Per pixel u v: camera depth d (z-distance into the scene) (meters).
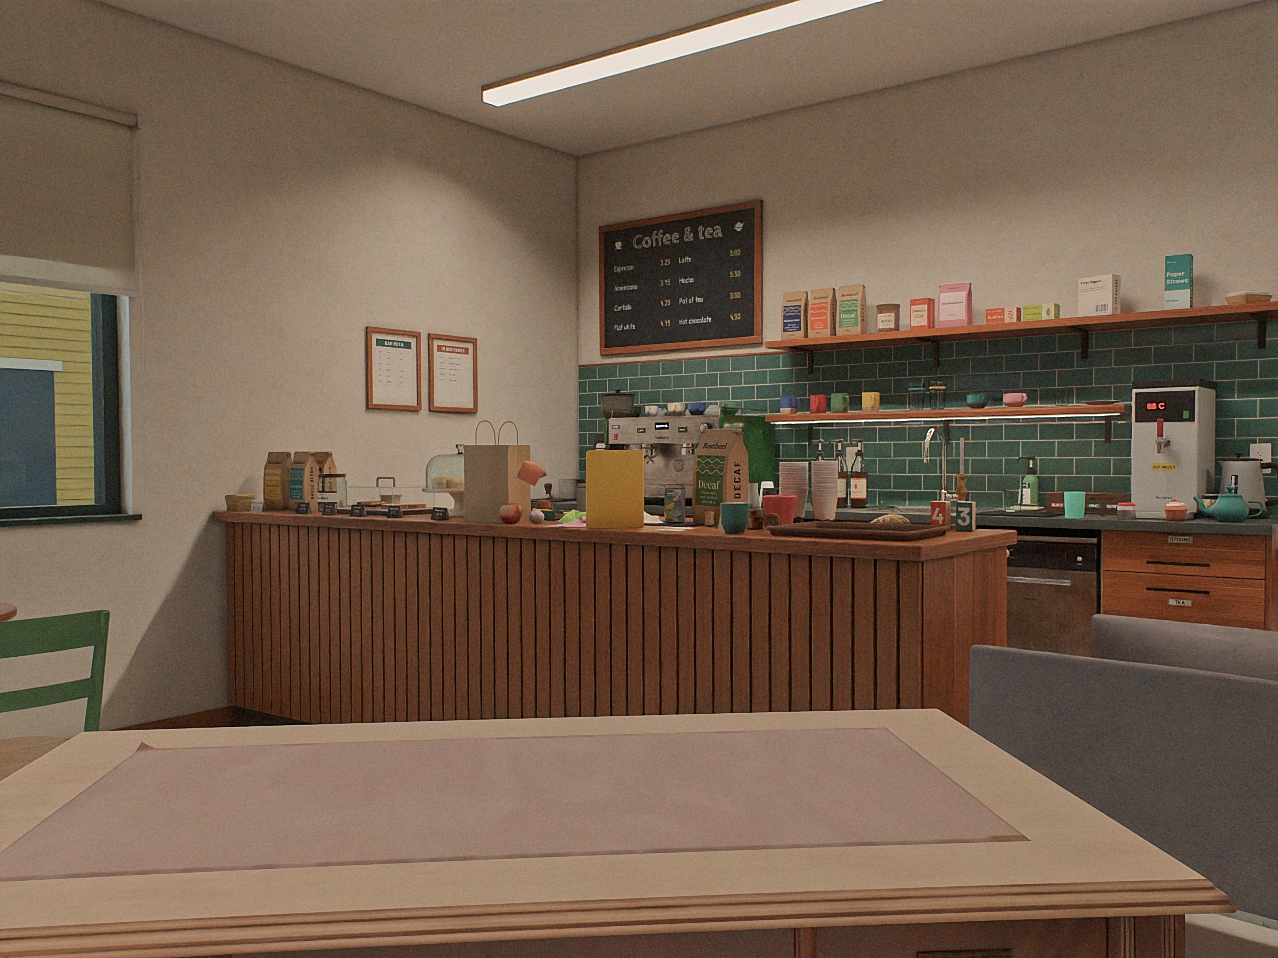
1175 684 2.166
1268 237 4.314
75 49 4.187
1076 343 4.741
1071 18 4.442
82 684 2.499
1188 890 0.959
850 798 1.186
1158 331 4.546
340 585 4.202
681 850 1.032
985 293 4.982
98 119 4.244
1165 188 4.528
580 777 1.266
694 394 5.943
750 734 1.457
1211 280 4.435
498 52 4.761
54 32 4.129
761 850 1.031
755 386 5.710
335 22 4.438
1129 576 4.076
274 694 4.472
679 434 5.369
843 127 5.386
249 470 4.772
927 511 4.991
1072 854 1.022
